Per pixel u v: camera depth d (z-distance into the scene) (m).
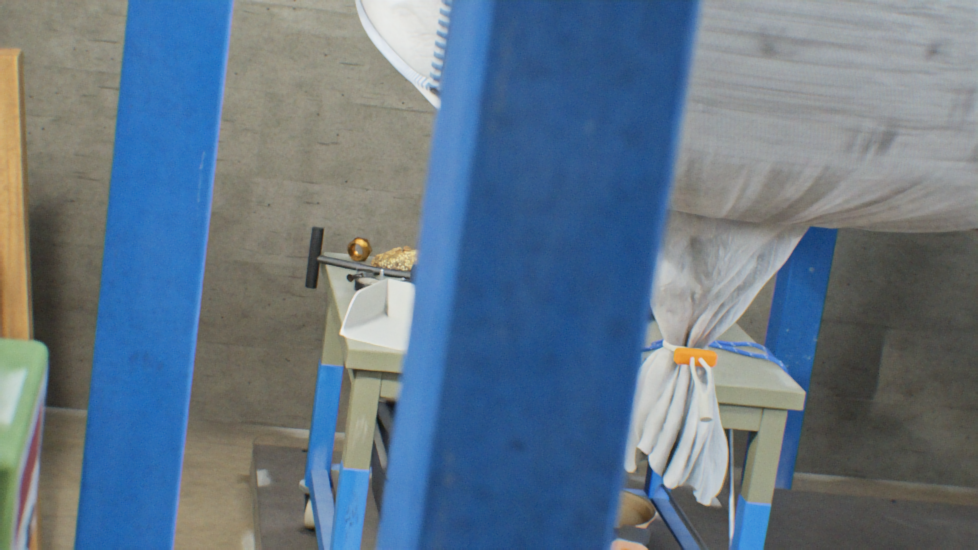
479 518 0.722
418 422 0.723
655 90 0.694
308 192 4.730
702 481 2.813
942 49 2.232
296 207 4.734
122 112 1.886
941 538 4.482
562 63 0.687
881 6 2.189
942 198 2.423
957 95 2.276
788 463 4.720
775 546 4.271
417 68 2.236
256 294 4.770
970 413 5.122
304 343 4.817
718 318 2.752
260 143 4.685
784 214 2.486
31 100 4.583
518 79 0.686
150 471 1.975
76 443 4.530
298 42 4.641
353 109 4.698
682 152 2.319
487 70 0.683
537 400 0.715
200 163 1.909
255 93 4.655
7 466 1.069
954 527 4.573
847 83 2.244
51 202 4.646
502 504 0.722
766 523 3.406
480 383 0.710
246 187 4.705
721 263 2.654
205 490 4.345
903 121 2.292
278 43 4.635
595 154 0.696
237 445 4.676
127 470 1.971
